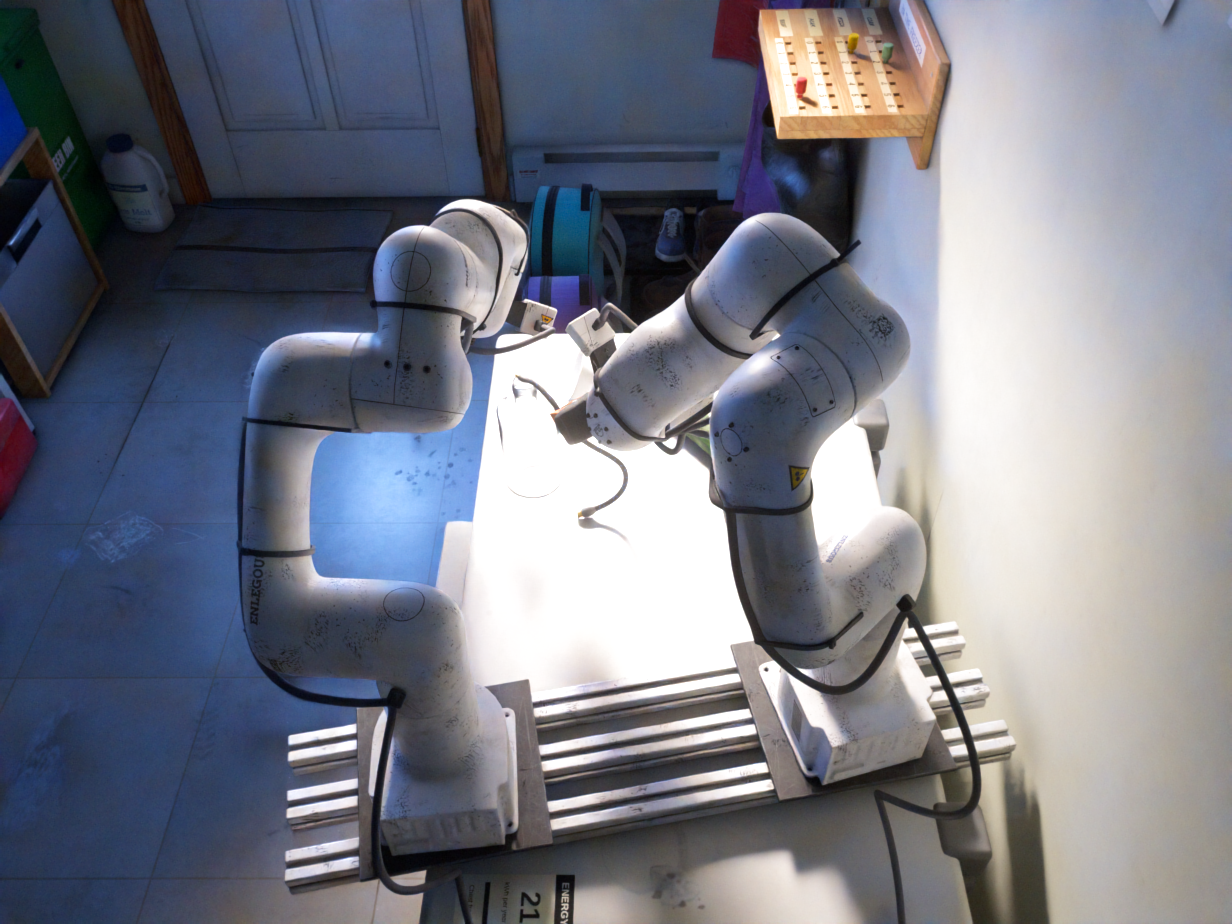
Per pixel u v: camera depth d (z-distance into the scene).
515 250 0.990
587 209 2.526
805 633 0.810
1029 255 1.060
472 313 0.925
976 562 1.228
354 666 0.835
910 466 1.518
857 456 1.367
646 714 1.119
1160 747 0.802
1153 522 0.810
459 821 0.943
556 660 1.167
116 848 1.910
